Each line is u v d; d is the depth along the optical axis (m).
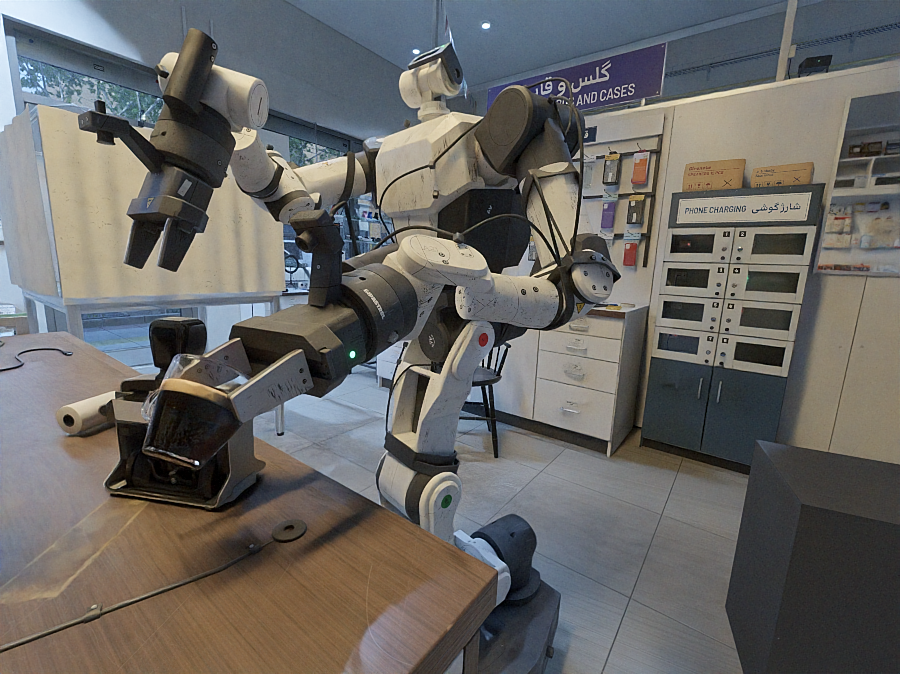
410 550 0.300
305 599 0.254
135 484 0.356
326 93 4.991
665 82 4.888
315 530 0.318
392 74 5.786
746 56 4.293
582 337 2.380
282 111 4.608
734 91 2.291
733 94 2.295
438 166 0.693
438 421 0.860
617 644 1.205
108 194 1.665
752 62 4.386
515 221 0.852
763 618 1.039
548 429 2.641
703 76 4.659
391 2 4.397
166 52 3.655
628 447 2.541
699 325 2.263
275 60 4.441
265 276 2.270
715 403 2.262
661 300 2.362
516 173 0.651
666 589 1.420
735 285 2.139
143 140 0.481
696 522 1.805
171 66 0.517
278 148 4.697
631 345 2.450
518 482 2.080
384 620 0.241
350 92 5.266
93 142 1.608
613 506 1.903
